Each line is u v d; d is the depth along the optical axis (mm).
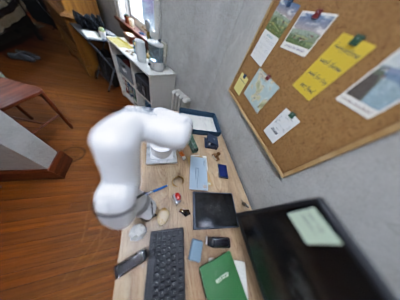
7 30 1623
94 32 1438
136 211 325
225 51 901
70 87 1687
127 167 218
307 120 397
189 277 409
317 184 384
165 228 469
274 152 513
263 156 583
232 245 507
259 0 594
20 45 1868
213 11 831
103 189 224
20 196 909
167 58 1343
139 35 1393
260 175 602
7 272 709
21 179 949
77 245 855
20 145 745
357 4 295
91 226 934
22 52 1716
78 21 1377
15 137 719
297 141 427
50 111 1384
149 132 248
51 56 1943
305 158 404
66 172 1084
